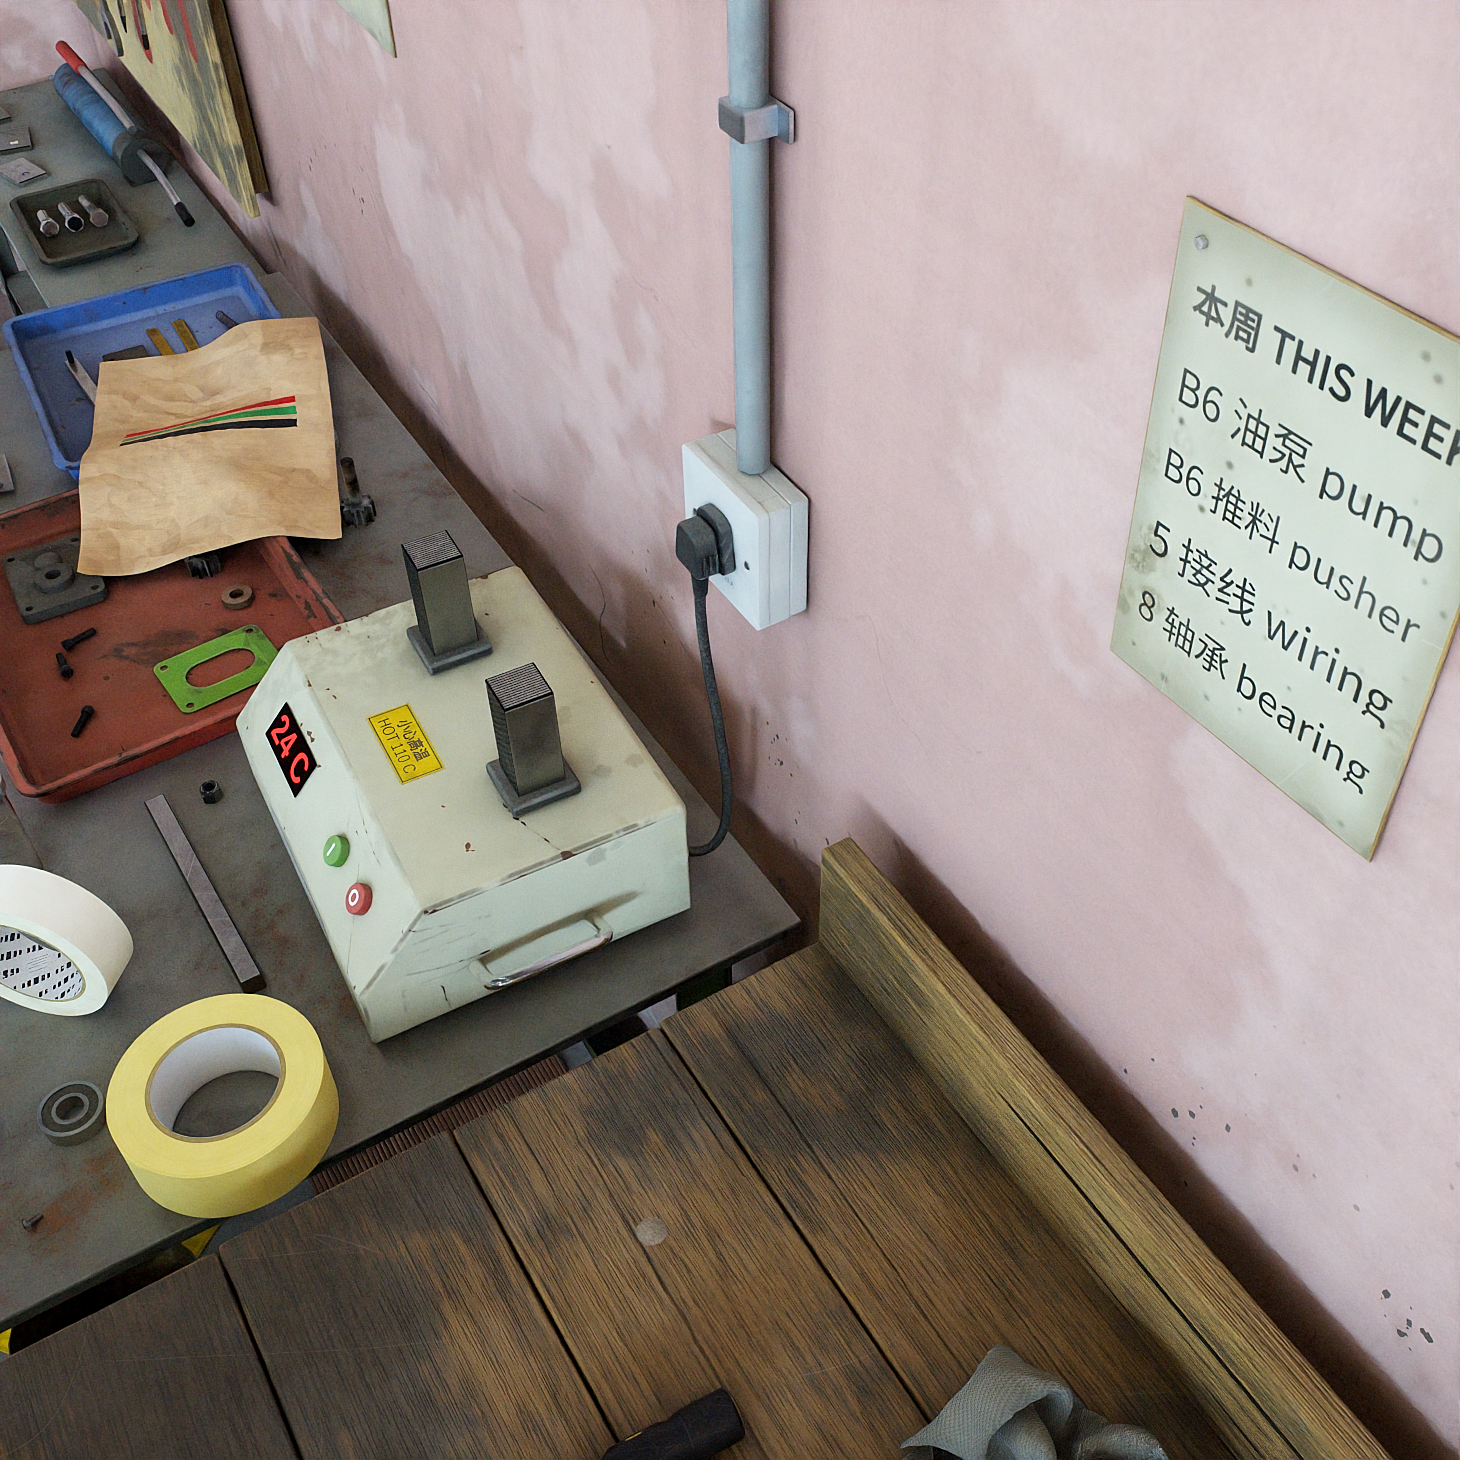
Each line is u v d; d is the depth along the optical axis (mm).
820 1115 929
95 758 1206
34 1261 925
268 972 1068
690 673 1184
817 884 1125
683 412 1010
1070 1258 865
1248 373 563
